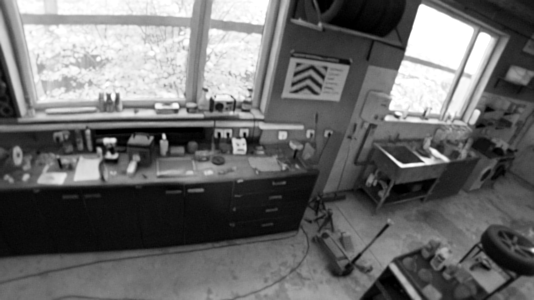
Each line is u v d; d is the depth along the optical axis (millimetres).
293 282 2564
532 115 5315
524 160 5736
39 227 2016
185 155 2565
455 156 3754
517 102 4691
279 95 2738
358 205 3830
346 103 3075
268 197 2709
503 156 4410
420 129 3927
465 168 4078
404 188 4003
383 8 1846
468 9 2834
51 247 2181
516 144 5891
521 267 2129
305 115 2984
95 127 2284
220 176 2376
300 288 2510
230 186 2464
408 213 3826
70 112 2198
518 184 5444
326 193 3970
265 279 2550
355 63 2801
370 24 1925
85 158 2228
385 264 2905
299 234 3168
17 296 1822
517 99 4622
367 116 3197
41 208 1925
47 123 2135
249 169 2545
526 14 2912
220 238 2842
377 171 4014
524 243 2392
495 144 4326
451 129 4067
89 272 2192
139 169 2253
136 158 2254
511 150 5282
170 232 2557
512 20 3282
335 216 3548
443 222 3737
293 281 2574
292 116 2936
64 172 2008
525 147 5706
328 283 2601
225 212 2636
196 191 2320
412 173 3407
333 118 3139
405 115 3646
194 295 2261
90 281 2117
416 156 3626
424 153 3635
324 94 2904
